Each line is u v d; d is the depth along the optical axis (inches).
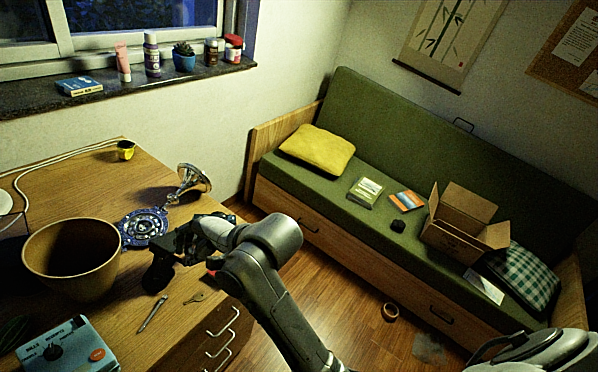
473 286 61.64
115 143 40.82
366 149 83.05
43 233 23.98
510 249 67.25
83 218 25.49
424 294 67.25
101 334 25.53
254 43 55.88
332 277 73.44
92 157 38.40
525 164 69.87
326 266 75.20
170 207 36.64
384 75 80.55
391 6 72.25
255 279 17.07
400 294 70.76
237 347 50.47
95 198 34.42
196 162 59.76
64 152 38.18
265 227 18.74
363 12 75.73
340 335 63.79
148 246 32.30
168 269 29.67
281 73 67.35
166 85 43.73
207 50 48.44
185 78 45.76
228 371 53.04
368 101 78.34
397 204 71.58
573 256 70.32
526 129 71.14
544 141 70.58
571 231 69.61
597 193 70.51
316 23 68.22
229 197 77.19
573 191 67.46
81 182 35.34
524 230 73.65
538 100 67.45
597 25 57.16
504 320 60.27
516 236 74.88
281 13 57.17
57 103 33.63
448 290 63.32
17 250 24.10
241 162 73.21
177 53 44.59
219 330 37.61
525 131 71.43
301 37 66.37
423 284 66.02
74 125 37.46
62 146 37.61
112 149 40.35
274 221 19.21
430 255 64.24
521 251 66.90
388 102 76.39
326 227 71.81
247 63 55.65
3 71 32.78
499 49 66.43
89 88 36.01
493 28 65.21
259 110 67.93
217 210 38.48
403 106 75.24
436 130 74.02
